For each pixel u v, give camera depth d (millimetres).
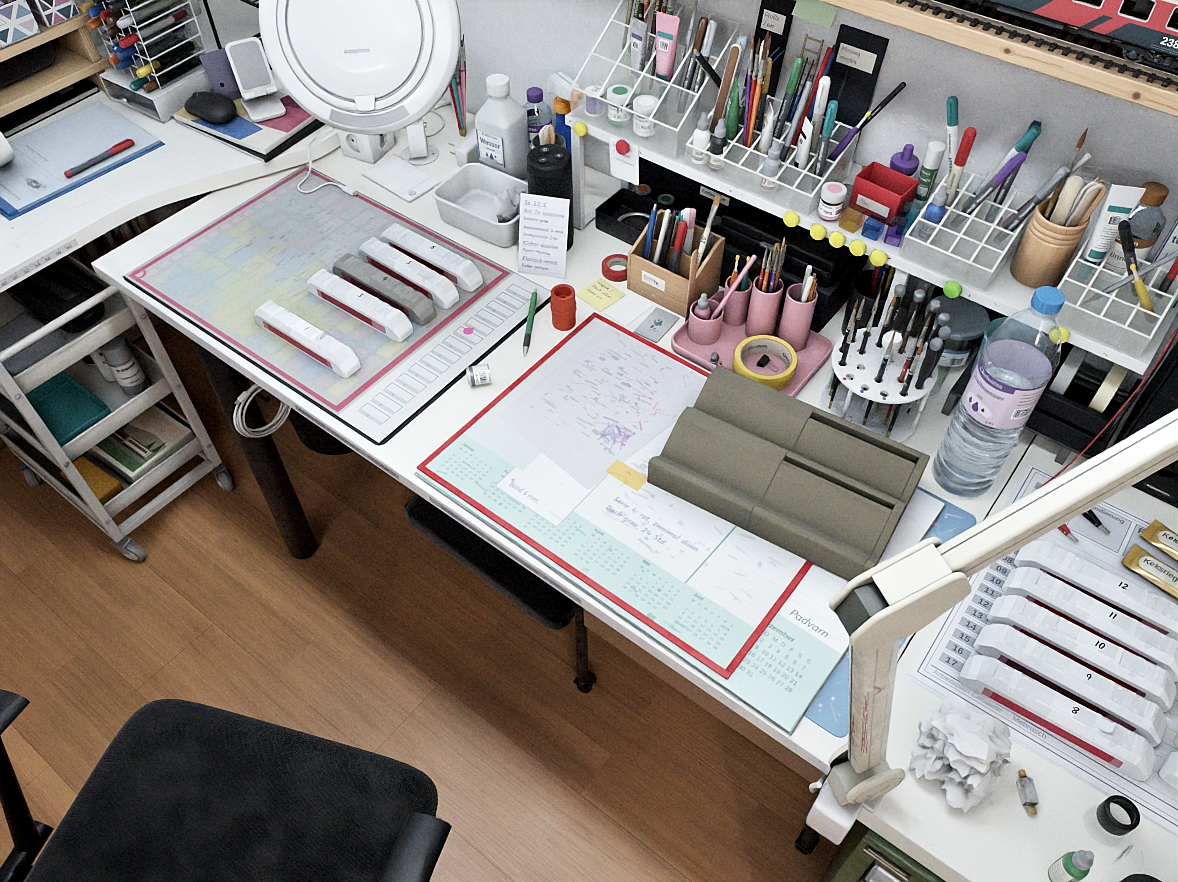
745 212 1465
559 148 1510
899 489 1227
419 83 1086
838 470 1254
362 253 1577
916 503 1266
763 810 1727
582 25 1591
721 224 1614
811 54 1359
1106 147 1185
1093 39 1013
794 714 1075
